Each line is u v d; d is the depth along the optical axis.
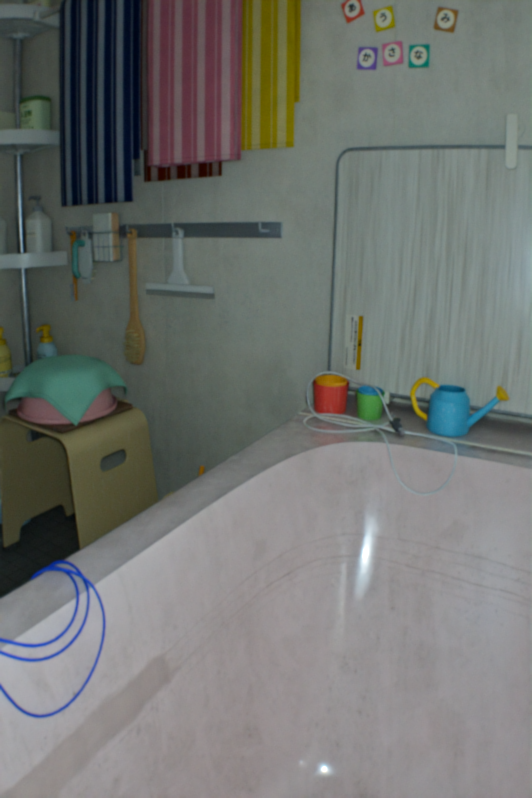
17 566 1.448
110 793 0.604
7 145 1.624
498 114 1.046
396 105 1.150
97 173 1.415
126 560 0.650
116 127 1.359
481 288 1.068
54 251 1.770
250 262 1.414
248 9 1.188
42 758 0.517
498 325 1.062
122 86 1.326
